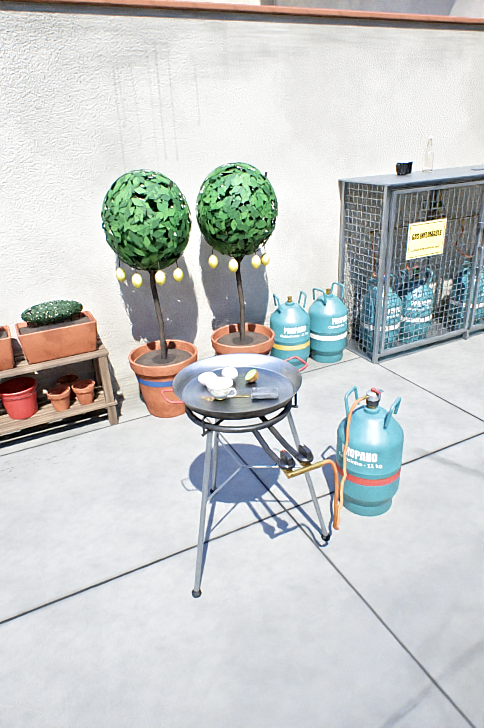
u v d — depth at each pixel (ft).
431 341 13.268
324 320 12.267
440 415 10.328
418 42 11.772
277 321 11.893
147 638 6.064
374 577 6.728
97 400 10.496
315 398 11.201
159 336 10.403
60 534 7.717
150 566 7.069
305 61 10.730
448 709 5.184
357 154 12.125
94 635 6.132
